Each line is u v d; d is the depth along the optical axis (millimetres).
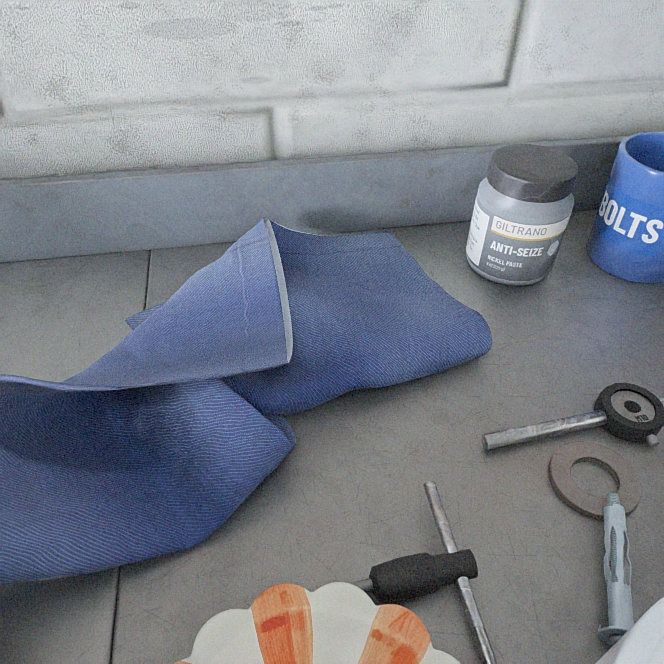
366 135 490
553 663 258
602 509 310
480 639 258
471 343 385
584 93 499
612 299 449
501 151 431
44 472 302
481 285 461
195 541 293
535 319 431
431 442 347
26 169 458
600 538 303
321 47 434
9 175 459
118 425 349
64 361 393
